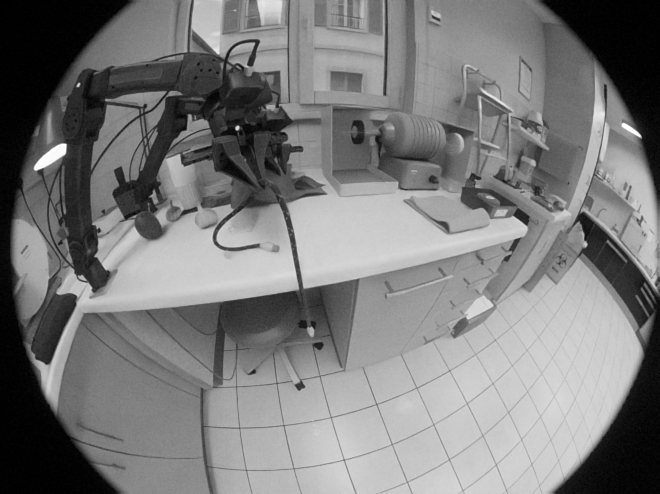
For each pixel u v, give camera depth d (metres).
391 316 0.539
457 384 0.804
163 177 0.578
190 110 0.330
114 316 0.282
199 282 0.269
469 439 0.522
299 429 0.670
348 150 0.669
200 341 0.748
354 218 0.430
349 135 0.632
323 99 0.637
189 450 0.346
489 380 0.769
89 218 0.165
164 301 0.249
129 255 0.318
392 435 0.635
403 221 0.424
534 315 1.061
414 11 0.340
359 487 0.418
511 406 0.584
